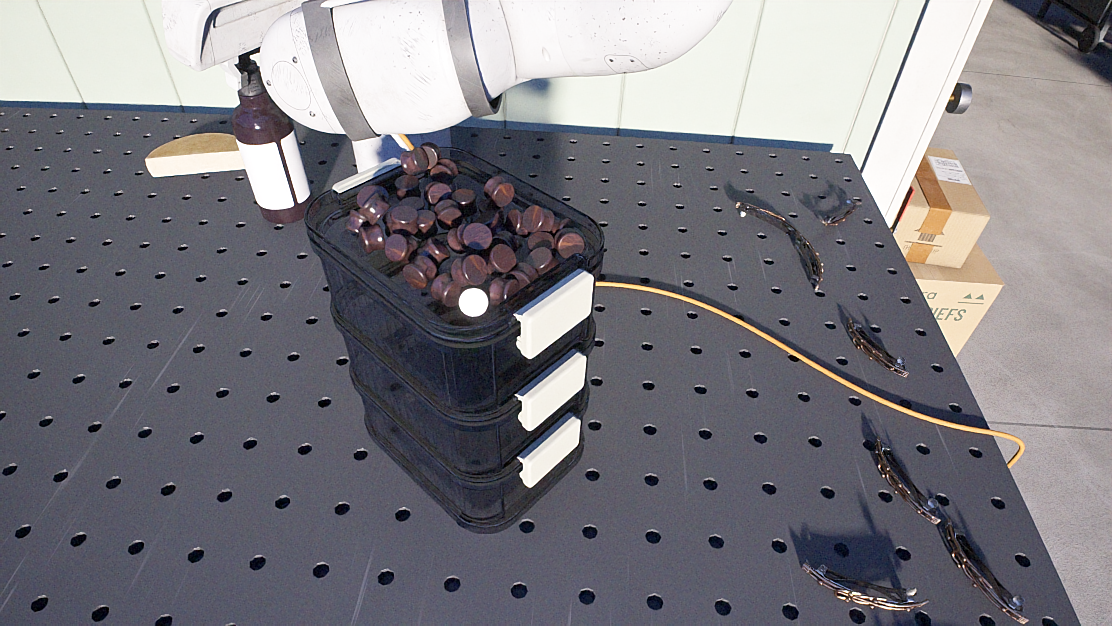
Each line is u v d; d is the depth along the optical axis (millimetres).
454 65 402
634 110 1002
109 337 636
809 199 862
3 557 462
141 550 486
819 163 935
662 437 568
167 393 586
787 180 896
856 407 599
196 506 503
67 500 501
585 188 862
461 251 405
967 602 463
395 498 516
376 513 506
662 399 600
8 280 694
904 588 458
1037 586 472
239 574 464
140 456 535
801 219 826
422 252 387
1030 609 459
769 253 770
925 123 963
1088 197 2262
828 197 867
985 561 487
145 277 704
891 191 1051
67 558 465
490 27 422
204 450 542
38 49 989
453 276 355
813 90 956
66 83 1030
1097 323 1753
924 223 1366
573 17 416
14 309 660
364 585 463
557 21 422
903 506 522
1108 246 2036
